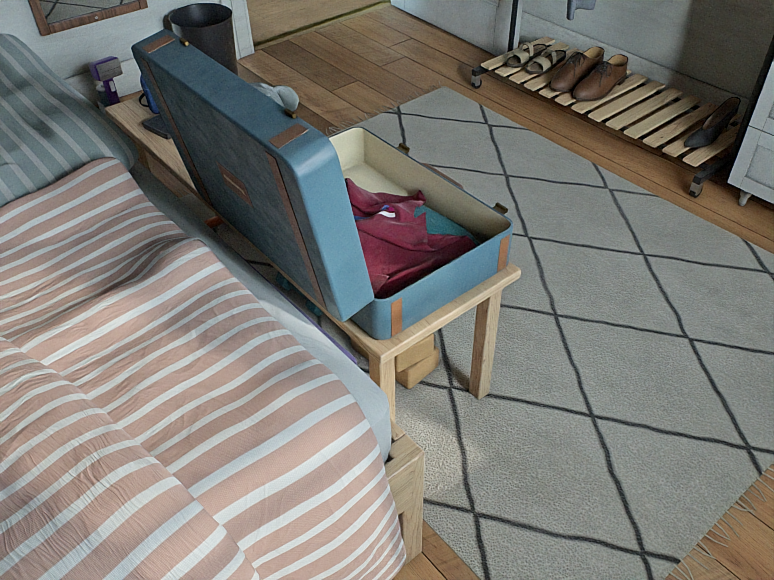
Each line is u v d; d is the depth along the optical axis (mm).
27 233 1419
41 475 973
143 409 1123
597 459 1728
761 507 1637
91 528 920
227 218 1519
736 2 2611
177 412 1120
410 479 1332
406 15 3727
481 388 1834
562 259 2272
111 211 1477
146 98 2073
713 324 2053
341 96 3097
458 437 1780
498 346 2002
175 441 1077
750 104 2410
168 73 1237
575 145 2778
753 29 2606
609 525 1602
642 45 2978
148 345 1217
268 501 1048
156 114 2100
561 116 2943
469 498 1656
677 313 2088
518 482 1685
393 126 2894
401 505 1367
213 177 1408
